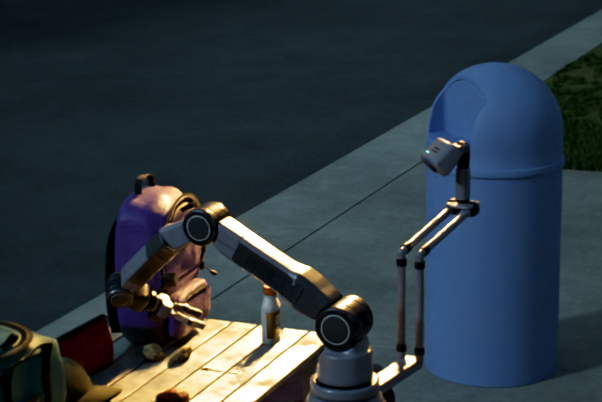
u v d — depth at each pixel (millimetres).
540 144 5042
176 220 3672
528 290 5151
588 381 5263
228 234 3220
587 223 7198
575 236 6990
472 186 5059
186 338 3781
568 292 6207
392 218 7342
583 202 7570
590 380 5272
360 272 6516
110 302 3389
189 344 3739
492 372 5204
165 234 3287
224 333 3812
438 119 5283
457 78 5179
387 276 6455
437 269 5230
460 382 5252
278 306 3724
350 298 3193
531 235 5105
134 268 3341
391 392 4710
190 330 3747
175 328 3678
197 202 3796
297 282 3170
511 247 5094
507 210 5060
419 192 7816
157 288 3639
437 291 5249
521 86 5052
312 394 3214
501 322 5158
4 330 3137
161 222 3620
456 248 5143
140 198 3674
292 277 3175
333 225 7240
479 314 5161
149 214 3621
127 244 3636
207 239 3235
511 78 5067
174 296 3690
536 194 5078
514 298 5141
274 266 3190
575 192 7762
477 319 5167
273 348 3702
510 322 5160
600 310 5984
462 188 3525
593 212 7386
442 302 5236
